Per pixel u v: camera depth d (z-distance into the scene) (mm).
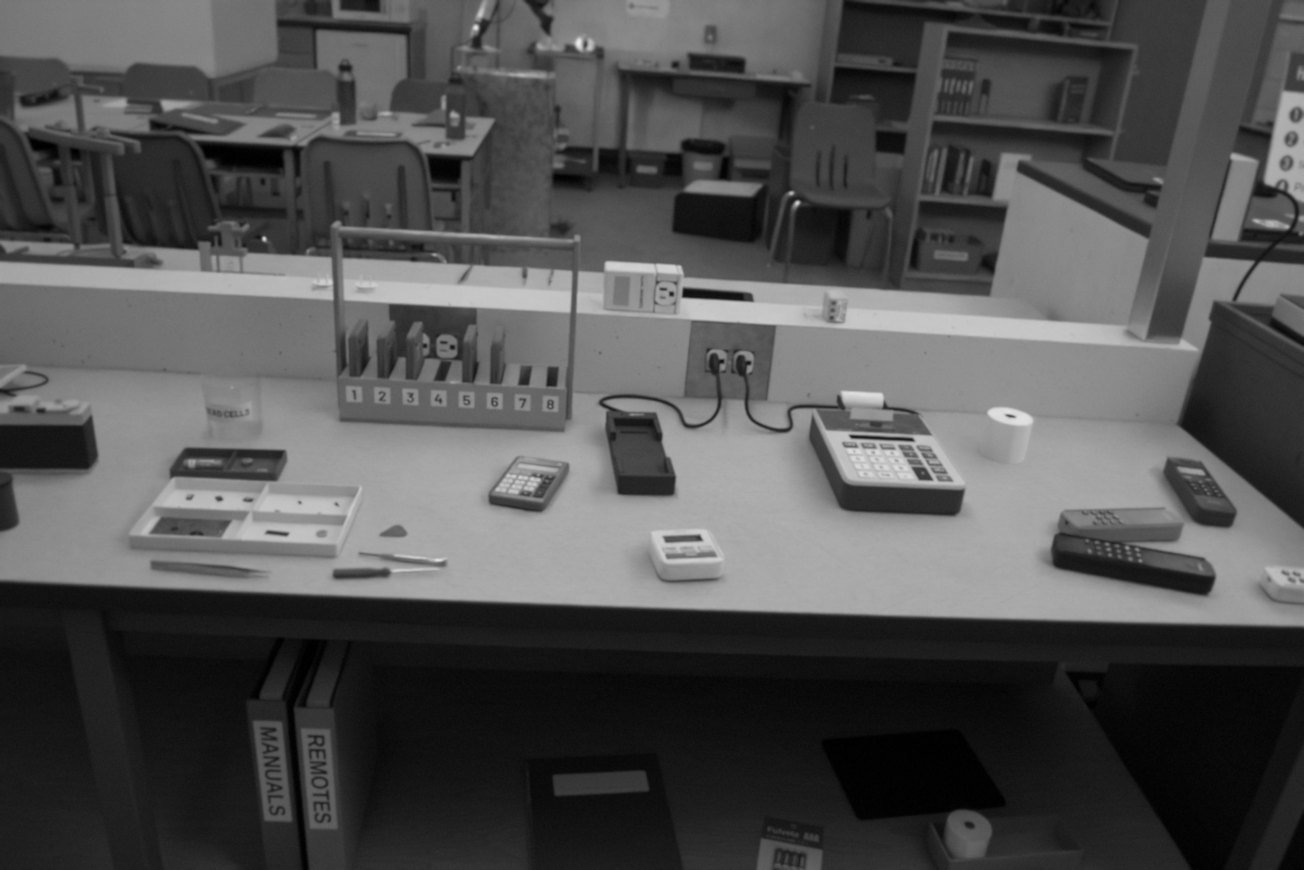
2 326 1442
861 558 1155
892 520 1242
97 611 1039
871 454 1303
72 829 1373
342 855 1292
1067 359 1549
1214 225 1493
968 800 1558
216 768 1502
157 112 3913
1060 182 2160
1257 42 1394
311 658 1336
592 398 1514
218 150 3834
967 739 1693
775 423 1482
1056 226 2170
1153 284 1543
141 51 4753
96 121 3703
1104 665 2047
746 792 1547
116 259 1740
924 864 1441
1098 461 1448
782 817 1506
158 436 1295
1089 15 6745
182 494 1163
